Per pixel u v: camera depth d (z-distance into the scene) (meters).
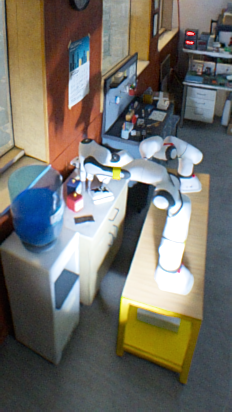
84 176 1.702
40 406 1.372
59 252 1.451
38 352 1.590
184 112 4.729
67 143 2.275
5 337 1.688
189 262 1.650
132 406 1.372
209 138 4.216
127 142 2.716
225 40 6.053
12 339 1.689
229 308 1.853
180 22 6.403
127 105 3.393
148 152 1.951
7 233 1.668
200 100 4.317
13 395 1.413
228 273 2.126
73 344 1.670
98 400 1.398
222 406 1.352
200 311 1.348
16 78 2.005
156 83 4.981
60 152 2.187
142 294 1.463
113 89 2.911
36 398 1.404
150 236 1.878
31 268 1.390
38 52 1.884
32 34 1.878
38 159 2.073
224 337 1.676
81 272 1.825
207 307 1.874
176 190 1.428
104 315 1.858
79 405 1.378
